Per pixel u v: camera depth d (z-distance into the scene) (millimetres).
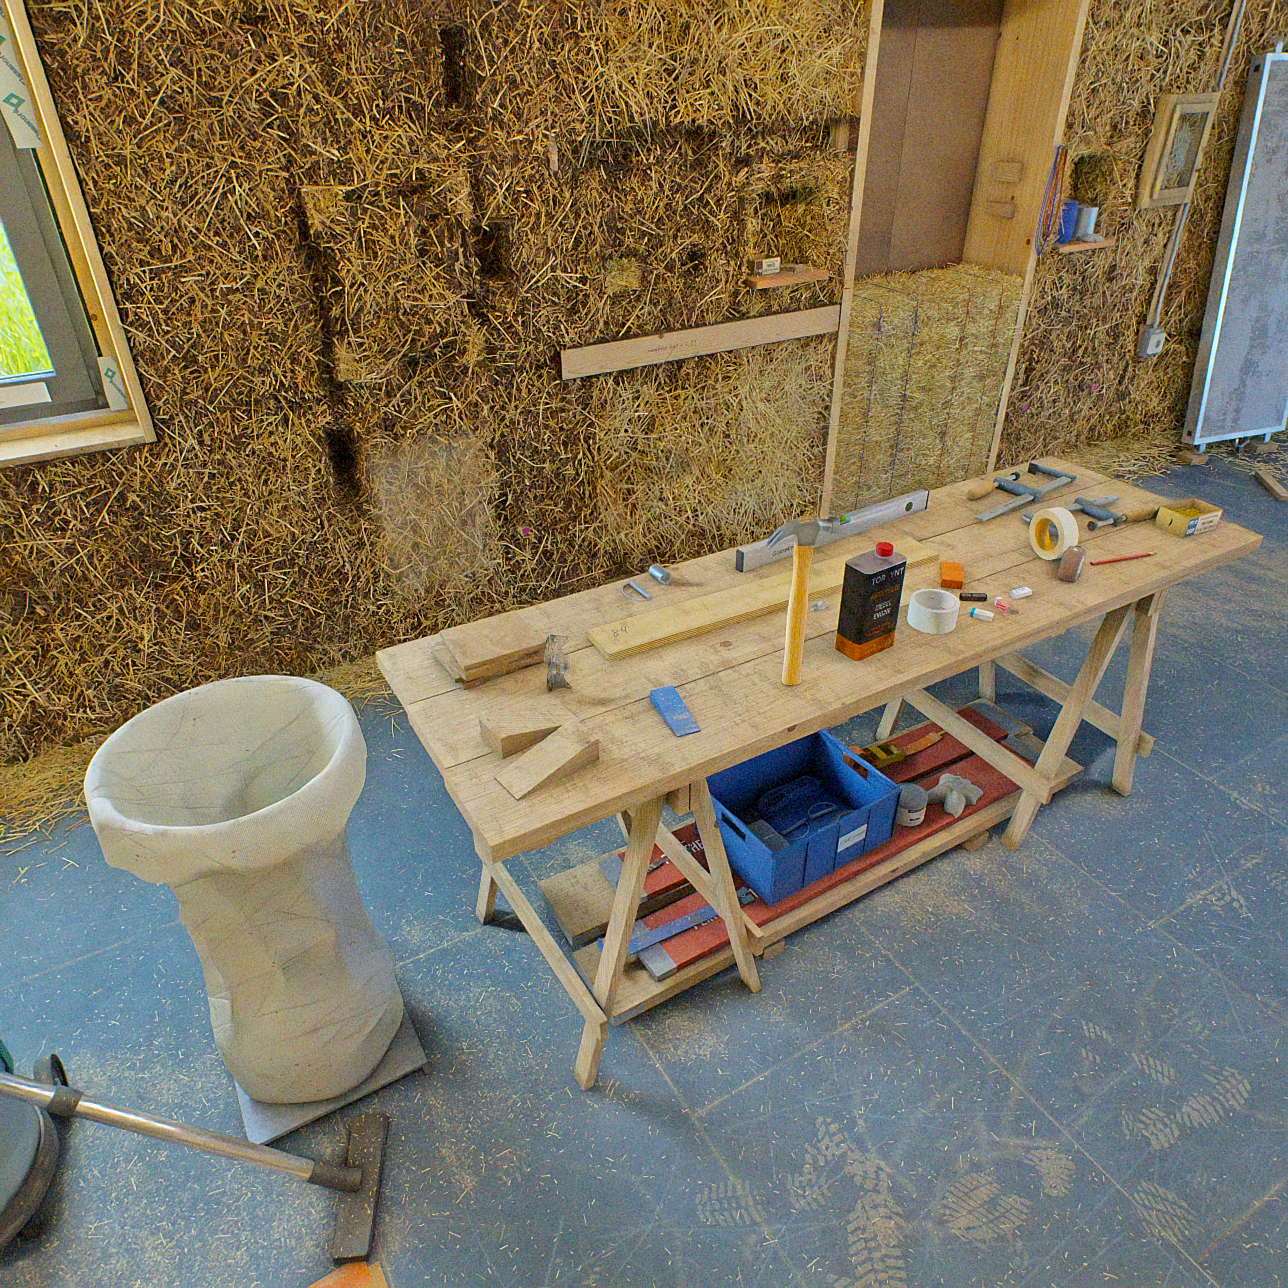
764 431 3570
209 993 1743
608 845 2447
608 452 3269
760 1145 1776
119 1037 1986
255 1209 1688
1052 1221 1656
